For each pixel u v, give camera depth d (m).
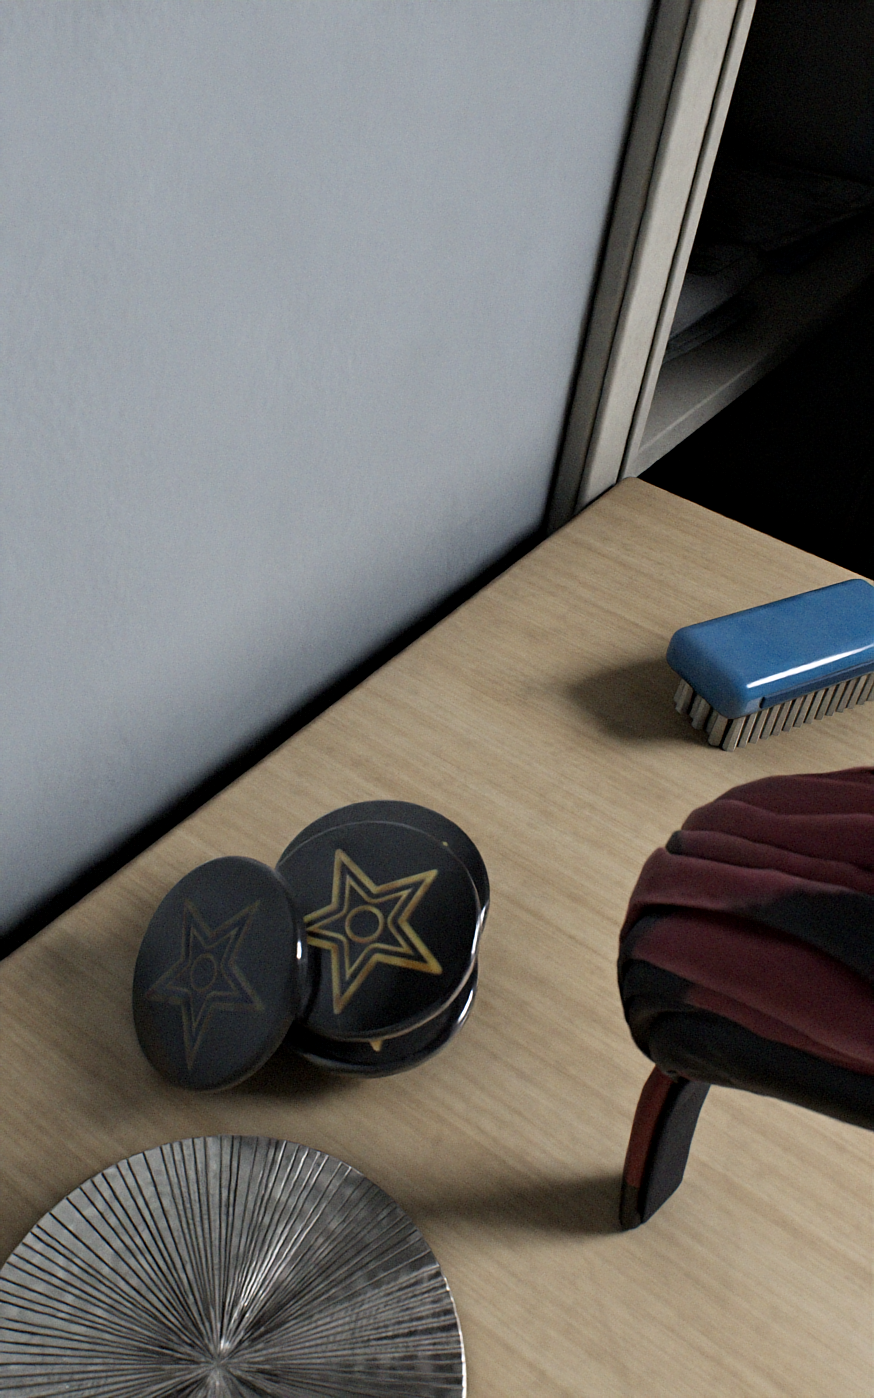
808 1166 0.296
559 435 0.518
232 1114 0.287
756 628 0.409
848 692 0.429
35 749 0.319
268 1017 0.272
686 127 0.437
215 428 0.320
